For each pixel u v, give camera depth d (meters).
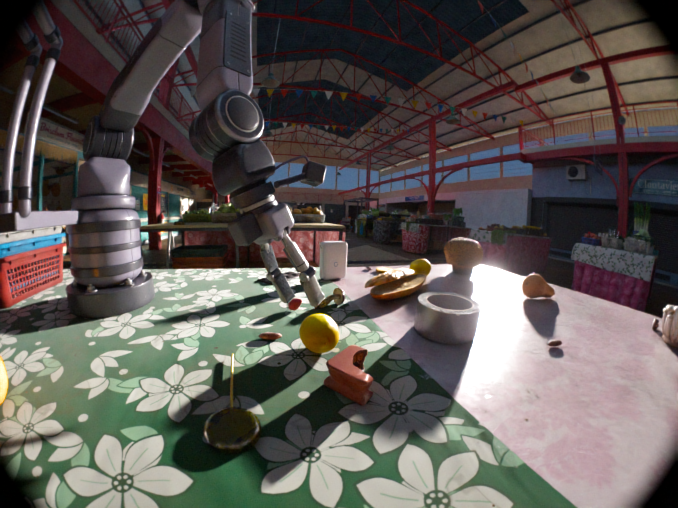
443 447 0.147
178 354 0.254
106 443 0.102
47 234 0.348
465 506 0.091
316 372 0.258
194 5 0.194
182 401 0.180
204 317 0.374
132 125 0.317
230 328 0.346
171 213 9.249
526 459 0.115
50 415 0.091
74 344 0.205
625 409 0.110
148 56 0.220
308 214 2.998
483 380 0.232
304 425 0.177
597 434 0.104
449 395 0.212
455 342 0.317
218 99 0.166
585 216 5.826
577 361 0.226
